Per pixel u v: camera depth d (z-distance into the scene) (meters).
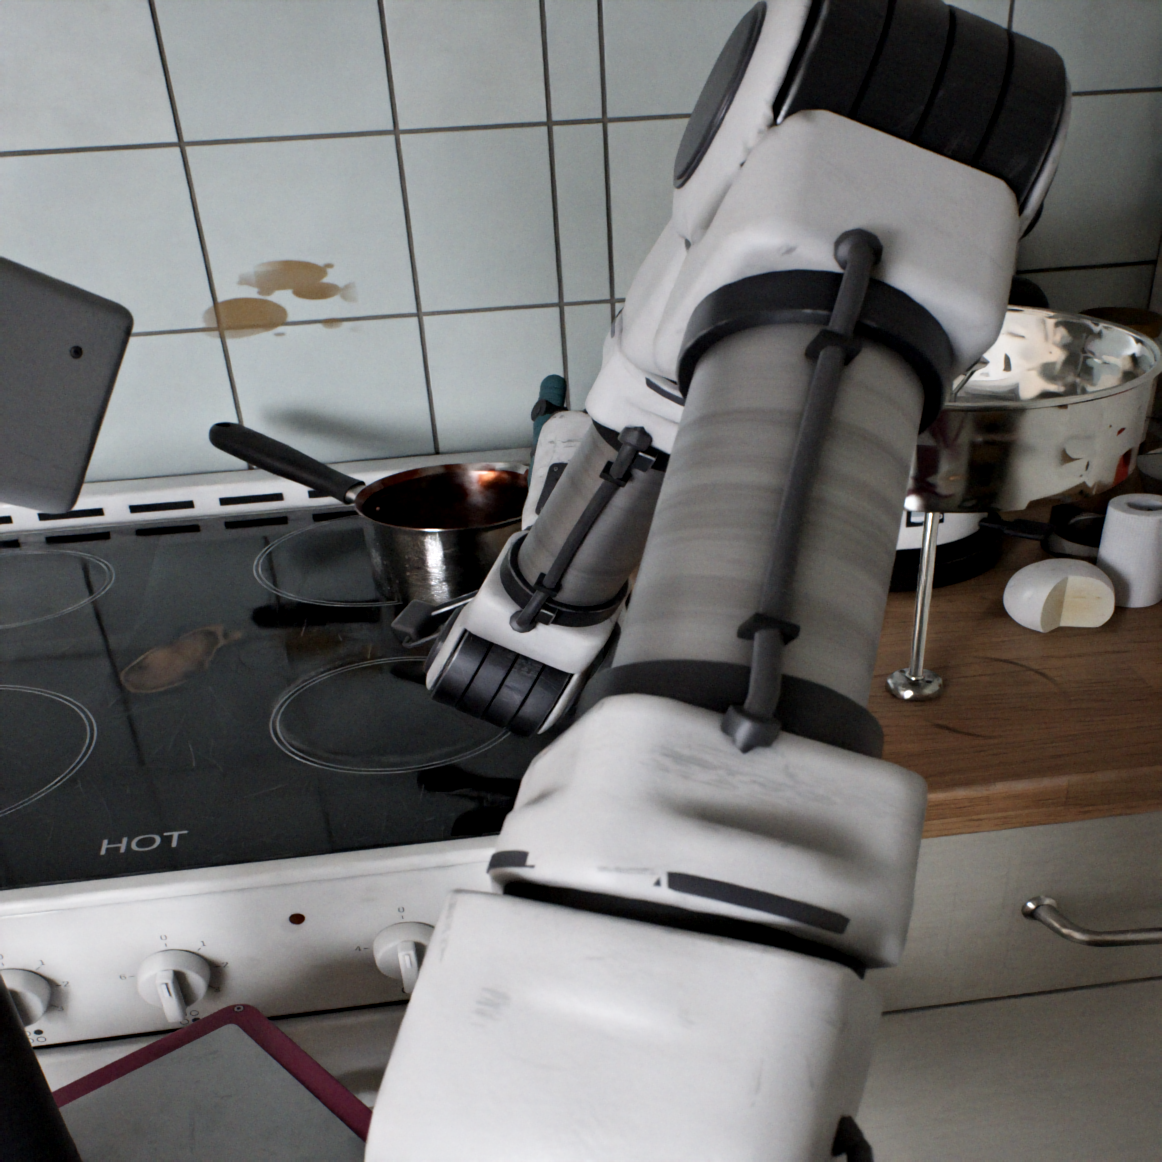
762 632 0.333
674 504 0.376
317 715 0.859
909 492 0.676
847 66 0.400
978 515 0.980
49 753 0.830
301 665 0.918
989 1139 0.975
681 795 0.310
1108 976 0.893
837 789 0.323
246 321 1.118
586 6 1.024
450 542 0.953
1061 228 1.176
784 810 0.316
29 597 1.030
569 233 1.117
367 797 0.776
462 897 0.313
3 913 0.706
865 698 0.361
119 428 1.154
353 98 1.036
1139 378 0.666
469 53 1.031
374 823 0.753
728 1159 0.277
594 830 0.305
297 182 1.065
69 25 0.982
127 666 0.926
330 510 1.163
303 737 0.836
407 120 1.051
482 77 1.041
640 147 1.087
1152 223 1.185
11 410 0.375
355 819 0.757
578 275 1.138
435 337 1.150
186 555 1.089
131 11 0.982
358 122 1.046
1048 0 1.069
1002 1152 0.987
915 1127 0.955
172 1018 0.735
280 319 1.121
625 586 0.701
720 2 1.036
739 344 0.391
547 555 0.660
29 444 0.383
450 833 0.742
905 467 0.388
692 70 1.061
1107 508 0.924
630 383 0.557
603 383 0.565
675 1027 0.288
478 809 0.761
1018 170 0.414
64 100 1.008
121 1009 0.761
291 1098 0.629
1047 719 0.815
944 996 0.880
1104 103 1.121
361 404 1.173
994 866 0.820
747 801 0.314
